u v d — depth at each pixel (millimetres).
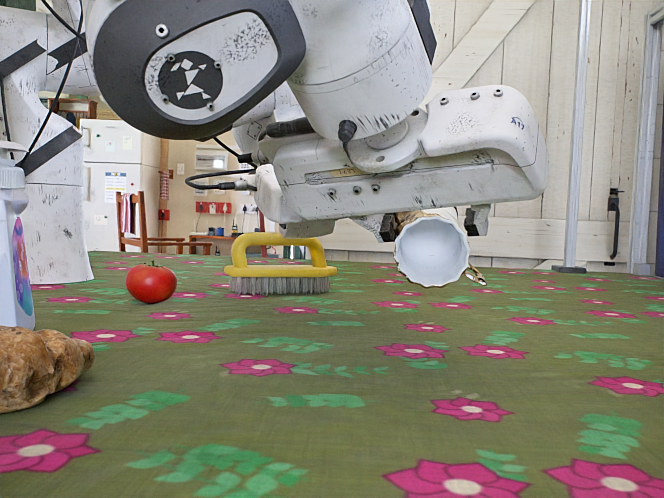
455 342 601
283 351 536
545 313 803
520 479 294
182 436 332
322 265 908
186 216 6906
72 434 329
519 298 940
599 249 1731
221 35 315
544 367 515
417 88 391
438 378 468
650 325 742
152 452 309
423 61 393
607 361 545
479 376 478
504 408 401
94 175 6238
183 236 6921
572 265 1427
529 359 542
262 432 342
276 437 336
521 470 304
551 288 1088
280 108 712
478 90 427
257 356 515
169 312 706
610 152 1733
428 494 275
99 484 272
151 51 309
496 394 432
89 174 6239
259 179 602
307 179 488
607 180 1738
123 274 1053
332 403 398
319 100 384
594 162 1738
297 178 486
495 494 277
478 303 871
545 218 1760
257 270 858
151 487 271
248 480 282
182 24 306
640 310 863
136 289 737
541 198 1758
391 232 531
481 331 663
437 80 1748
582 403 419
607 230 1726
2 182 466
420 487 281
